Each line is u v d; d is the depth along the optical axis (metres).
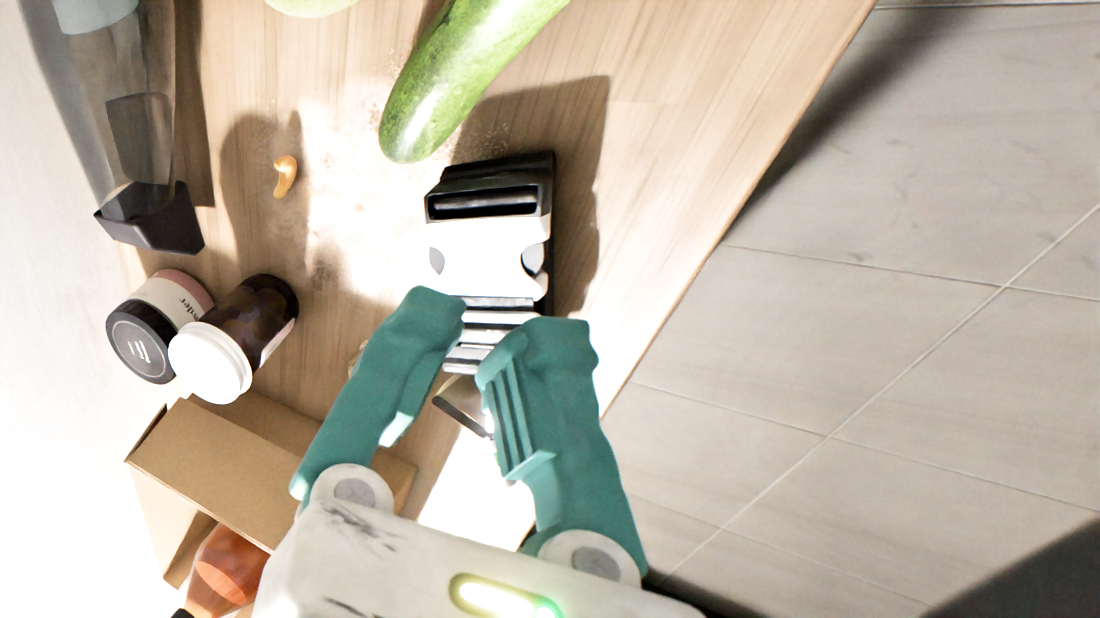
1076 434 0.751
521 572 0.106
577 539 0.124
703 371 0.996
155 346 0.533
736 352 0.944
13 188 0.480
